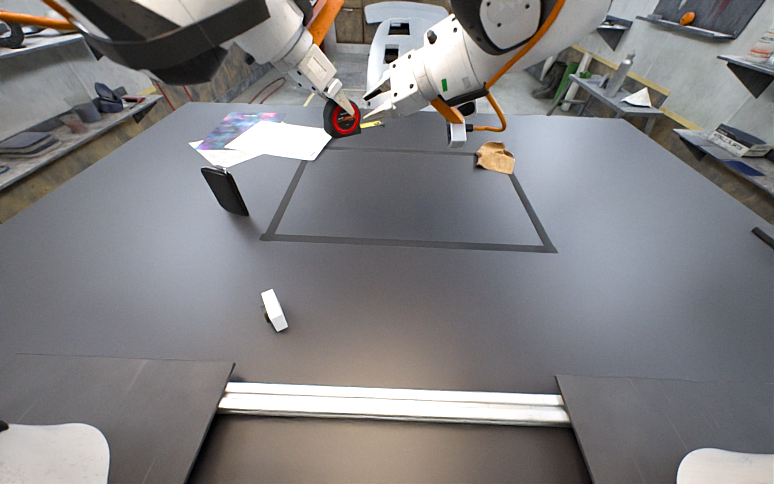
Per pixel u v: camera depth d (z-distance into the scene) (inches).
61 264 20.33
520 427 13.93
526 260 21.85
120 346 16.24
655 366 16.27
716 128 74.04
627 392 13.89
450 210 26.01
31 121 60.51
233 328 17.21
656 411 13.32
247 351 16.23
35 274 19.64
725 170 71.49
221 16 8.29
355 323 17.67
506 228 24.45
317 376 15.37
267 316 16.53
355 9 187.73
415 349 16.59
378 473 12.54
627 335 17.60
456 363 16.08
